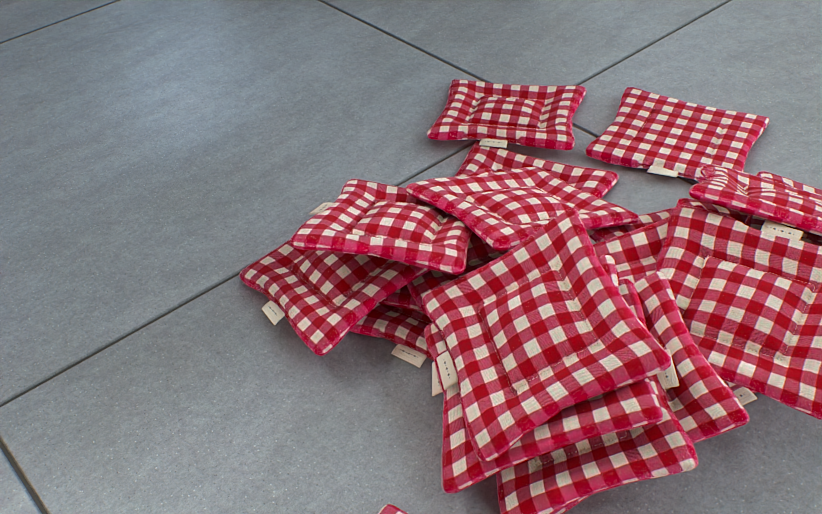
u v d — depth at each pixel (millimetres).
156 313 730
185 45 1089
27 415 655
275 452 616
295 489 592
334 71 1016
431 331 629
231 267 767
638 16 1071
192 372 677
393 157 878
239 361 683
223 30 1114
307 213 818
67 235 817
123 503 592
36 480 611
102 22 1154
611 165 845
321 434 625
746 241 617
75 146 931
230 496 591
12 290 763
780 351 572
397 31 1081
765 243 612
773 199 654
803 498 562
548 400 538
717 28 1035
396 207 702
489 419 549
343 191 738
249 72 1027
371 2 1147
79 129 956
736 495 567
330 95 976
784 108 899
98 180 881
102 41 1112
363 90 980
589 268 575
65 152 923
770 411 615
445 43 1050
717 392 538
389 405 641
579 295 573
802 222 616
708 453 592
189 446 624
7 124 974
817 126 872
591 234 707
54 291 759
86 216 837
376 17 1114
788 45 995
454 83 957
